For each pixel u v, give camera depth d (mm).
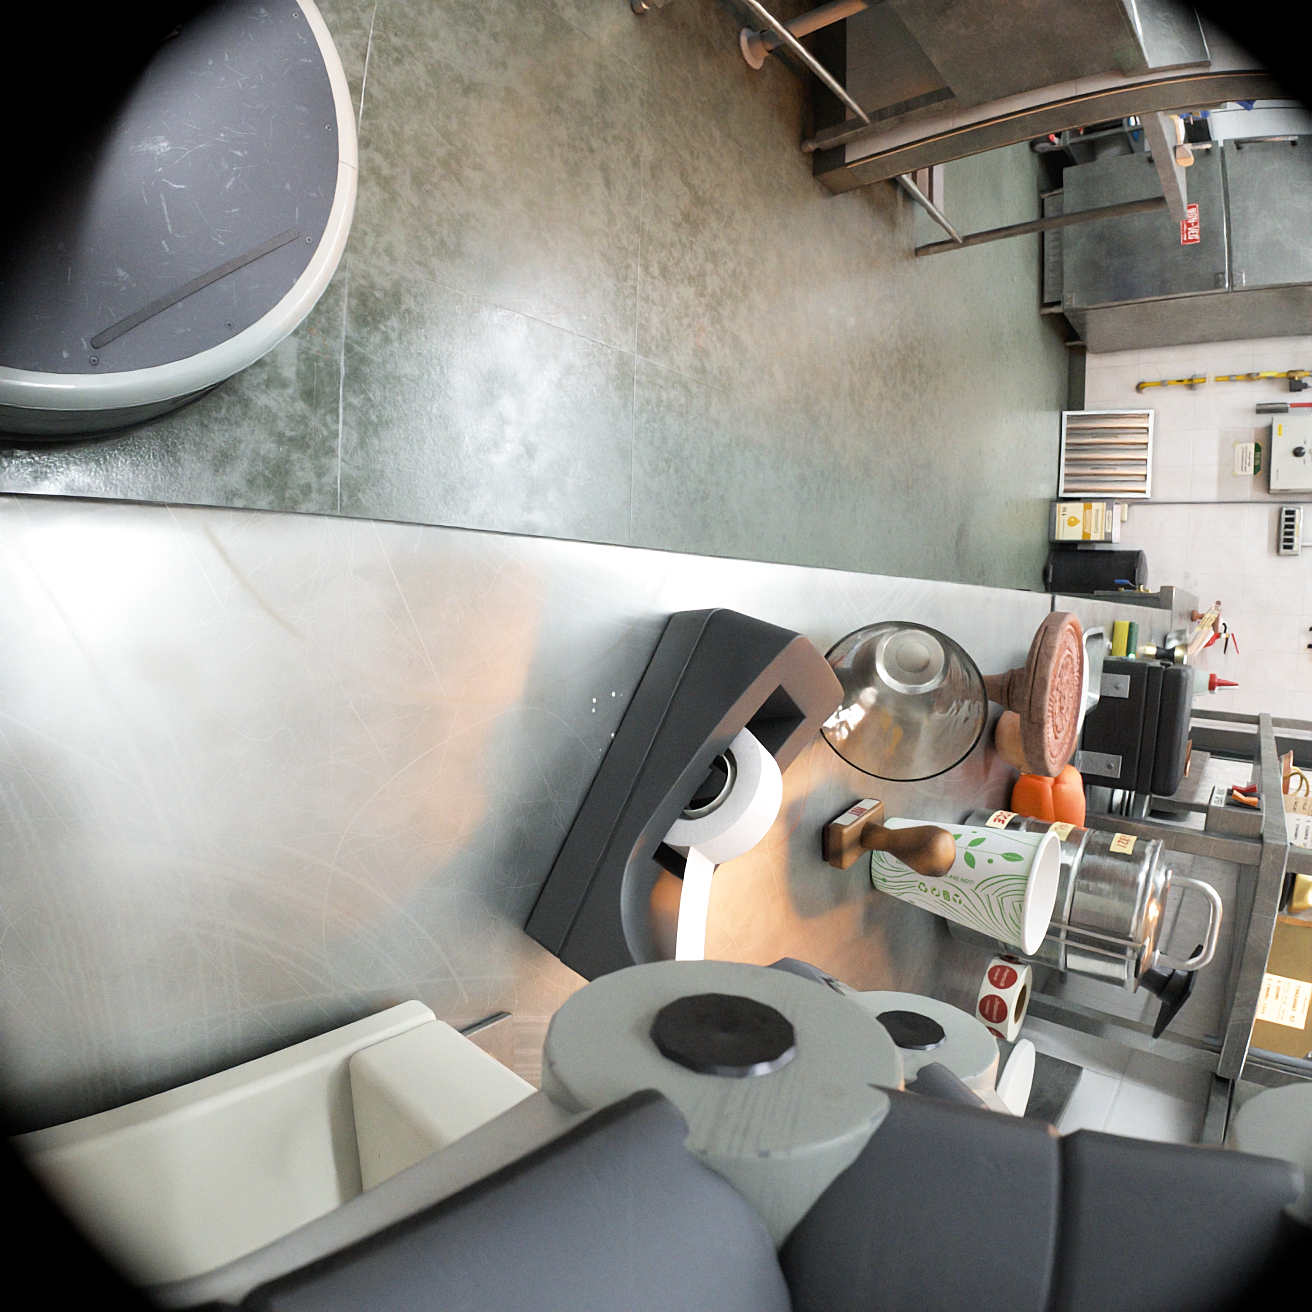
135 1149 150
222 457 891
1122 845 562
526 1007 271
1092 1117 778
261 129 646
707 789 276
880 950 530
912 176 2163
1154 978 673
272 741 192
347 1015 214
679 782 265
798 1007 50
